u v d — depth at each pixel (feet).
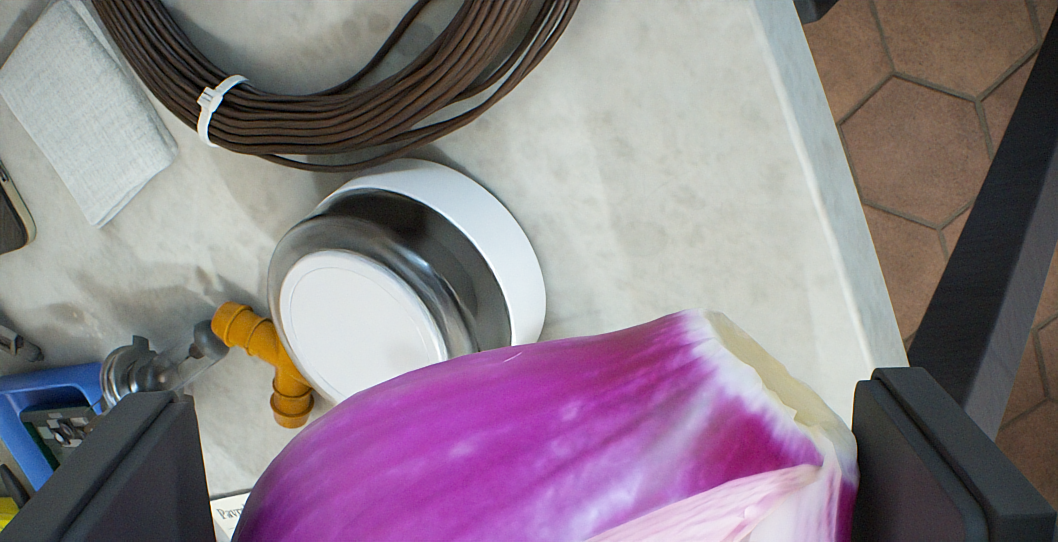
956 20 3.460
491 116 1.076
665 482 0.348
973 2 3.394
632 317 1.145
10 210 1.530
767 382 0.386
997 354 1.662
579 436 0.354
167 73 1.154
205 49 1.199
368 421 0.386
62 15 1.243
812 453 0.369
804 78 0.950
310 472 0.381
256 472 1.662
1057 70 2.449
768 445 0.360
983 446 0.329
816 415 0.393
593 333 1.184
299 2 1.098
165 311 1.533
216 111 1.152
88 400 1.654
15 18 1.317
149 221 1.431
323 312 1.135
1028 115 2.287
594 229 1.101
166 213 1.404
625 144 1.024
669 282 1.096
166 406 0.400
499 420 0.364
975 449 0.327
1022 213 1.919
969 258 1.860
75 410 1.749
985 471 0.312
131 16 1.146
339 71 1.130
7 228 1.561
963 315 1.714
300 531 0.364
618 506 0.343
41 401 1.861
